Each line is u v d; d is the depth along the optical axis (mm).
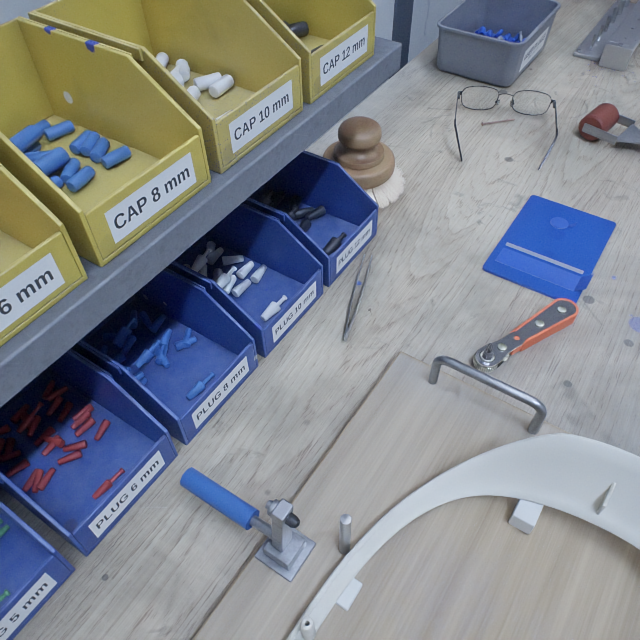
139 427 485
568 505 405
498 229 660
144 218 355
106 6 449
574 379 525
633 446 481
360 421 481
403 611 386
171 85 370
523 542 414
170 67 497
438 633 377
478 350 532
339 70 474
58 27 394
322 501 436
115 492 426
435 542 415
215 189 391
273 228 571
